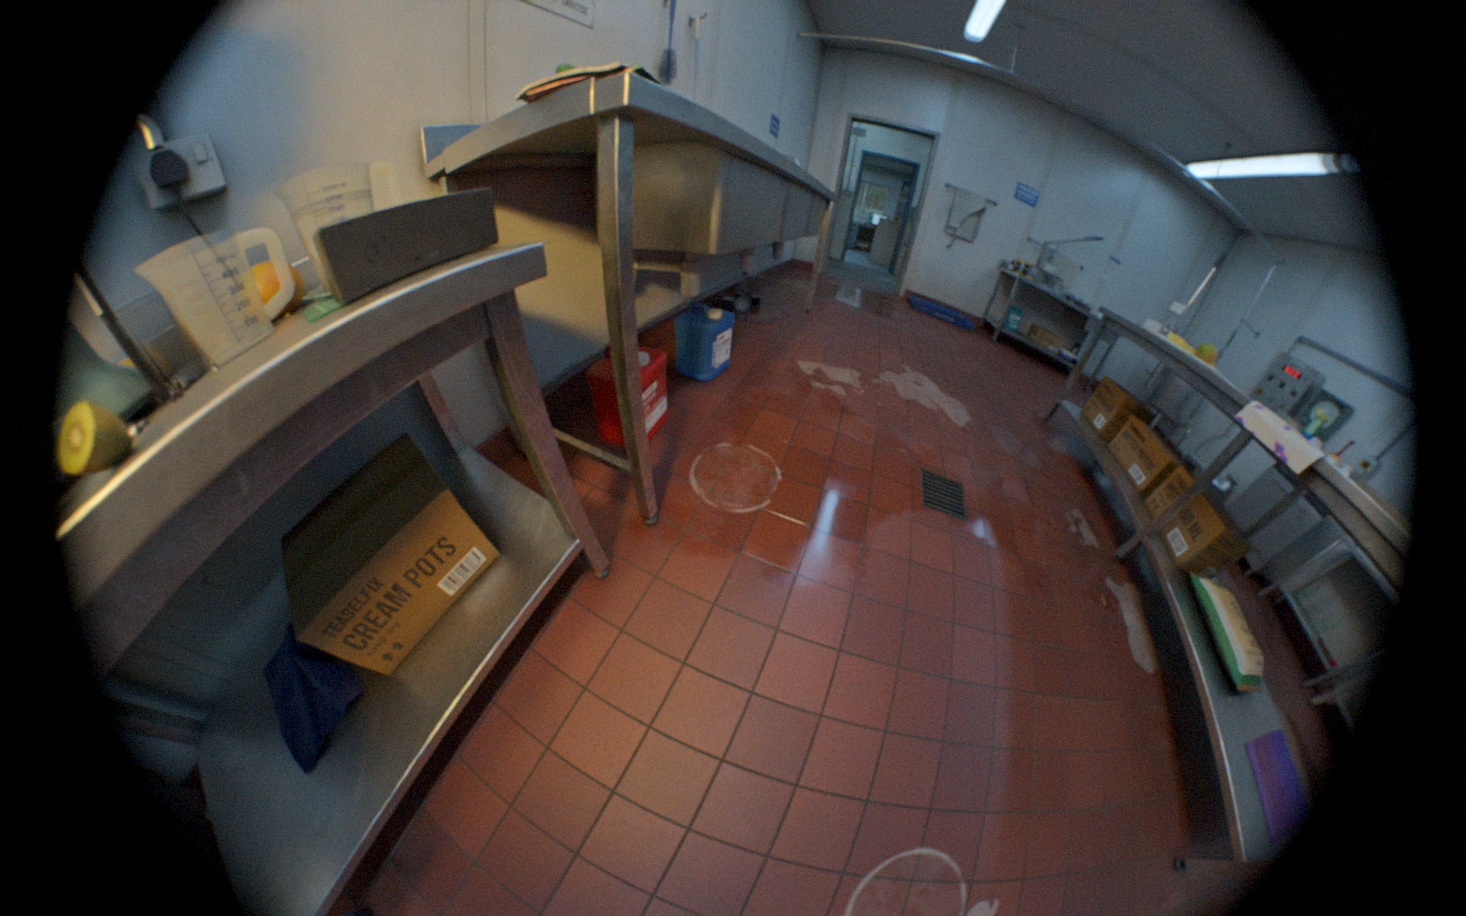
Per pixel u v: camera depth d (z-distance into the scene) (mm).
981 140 1821
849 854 282
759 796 381
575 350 1093
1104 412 1134
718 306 2130
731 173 577
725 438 1112
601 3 360
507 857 207
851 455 1108
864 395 1430
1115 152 1076
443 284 177
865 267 4853
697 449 1059
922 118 1947
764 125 1596
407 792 219
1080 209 1684
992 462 1167
